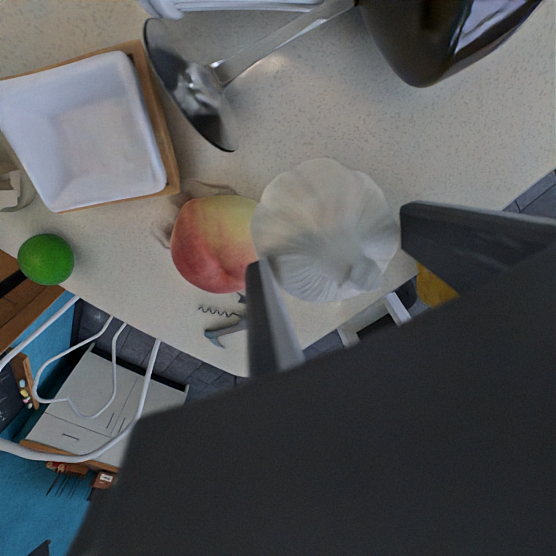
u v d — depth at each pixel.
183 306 0.281
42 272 0.191
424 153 0.167
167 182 0.155
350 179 0.069
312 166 0.071
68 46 0.126
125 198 0.150
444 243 0.063
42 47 0.126
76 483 1.274
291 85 0.145
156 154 0.135
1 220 0.210
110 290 0.269
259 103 0.153
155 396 1.692
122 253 0.235
